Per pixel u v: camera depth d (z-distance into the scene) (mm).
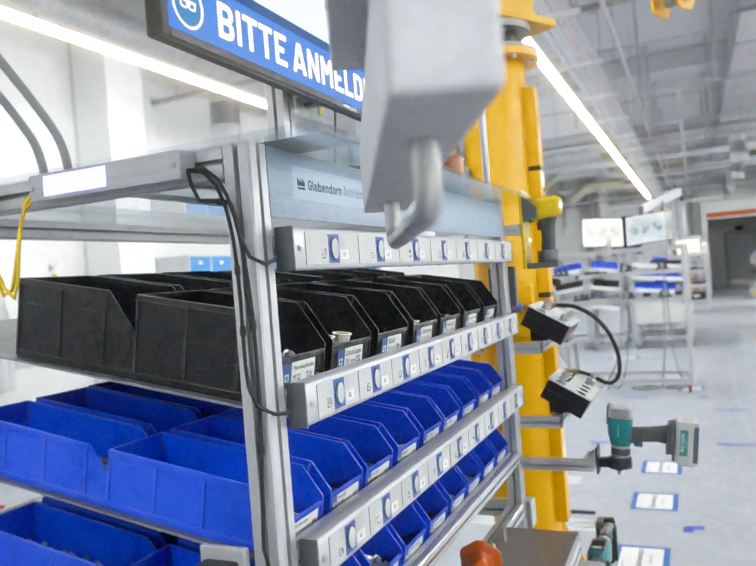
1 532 1144
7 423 1134
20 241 990
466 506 1588
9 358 1116
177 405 1327
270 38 1178
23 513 1251
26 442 1122
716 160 18856
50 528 1255
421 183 396
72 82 7266
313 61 1310
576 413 2018
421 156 396
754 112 12800
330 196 1067
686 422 1907
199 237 2006
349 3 548
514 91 2520
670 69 10947
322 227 2239
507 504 2029
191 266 8021
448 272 17933
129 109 7361
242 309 879
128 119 7337
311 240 949
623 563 3219
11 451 1136
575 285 11281
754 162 17875
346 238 1045
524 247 2049
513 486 2031
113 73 7190
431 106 324
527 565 1544
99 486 1063
